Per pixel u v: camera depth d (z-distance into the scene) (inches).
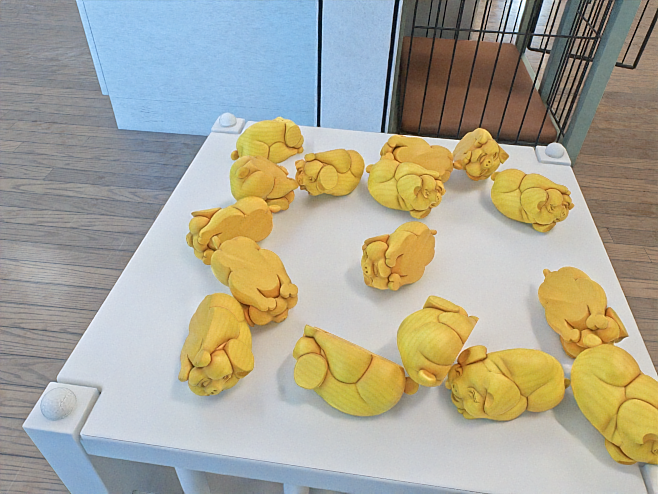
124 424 12.87
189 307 15.86
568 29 57.92
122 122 58.01
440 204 20.32
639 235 46.86
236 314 14.02
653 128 62.75
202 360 12.24
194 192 20.42
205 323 13.36
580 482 12.12
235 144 23.32
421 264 16.59
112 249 43.24
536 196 18.25
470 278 17.21
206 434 12.73
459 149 21.51
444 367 12.26
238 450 12.45
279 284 14.82
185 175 21.31
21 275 40.62
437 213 19.87
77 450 13.18
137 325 15.26
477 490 11.91
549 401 12.87
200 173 21.46
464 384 12.87
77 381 13.79
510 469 12.30
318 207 19.93
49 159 53.38
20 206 47.27
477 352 13.06
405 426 13.06
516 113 57.78
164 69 53.26
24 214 46.41
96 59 53.35
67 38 79.25
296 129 21.93
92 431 12.70
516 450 12.67
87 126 58.83
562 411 13.53
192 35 50.59
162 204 48.16
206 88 54.21
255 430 12.86
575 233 19.20
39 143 55.71
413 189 18.51
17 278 40.36
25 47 76.01
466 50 72.05
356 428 12.98
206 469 13.06
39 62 72.04
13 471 29.00
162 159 54.05
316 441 12.69
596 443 12.87
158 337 14.95
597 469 12.37
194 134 58.12
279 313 14.82
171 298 16.12
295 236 18.57
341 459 12.36
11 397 32.50
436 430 13.01
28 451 29.90
